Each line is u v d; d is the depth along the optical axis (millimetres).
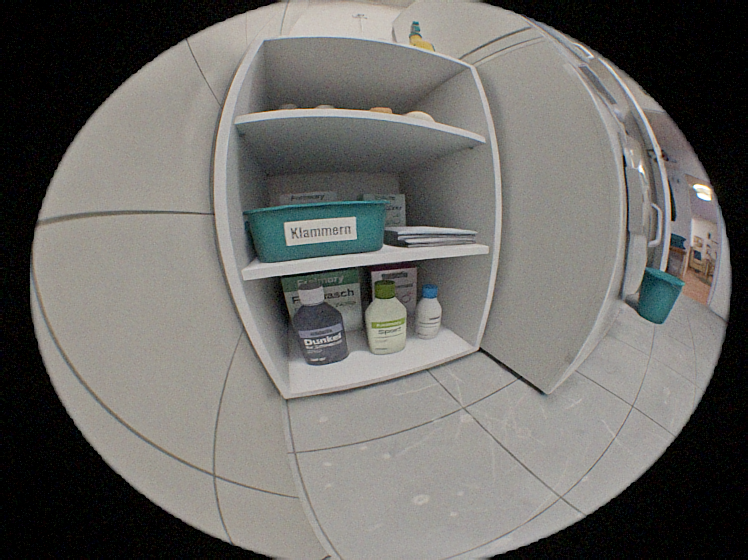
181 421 67
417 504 116
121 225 56
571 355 238
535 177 251
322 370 378
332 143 298
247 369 237
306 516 82
